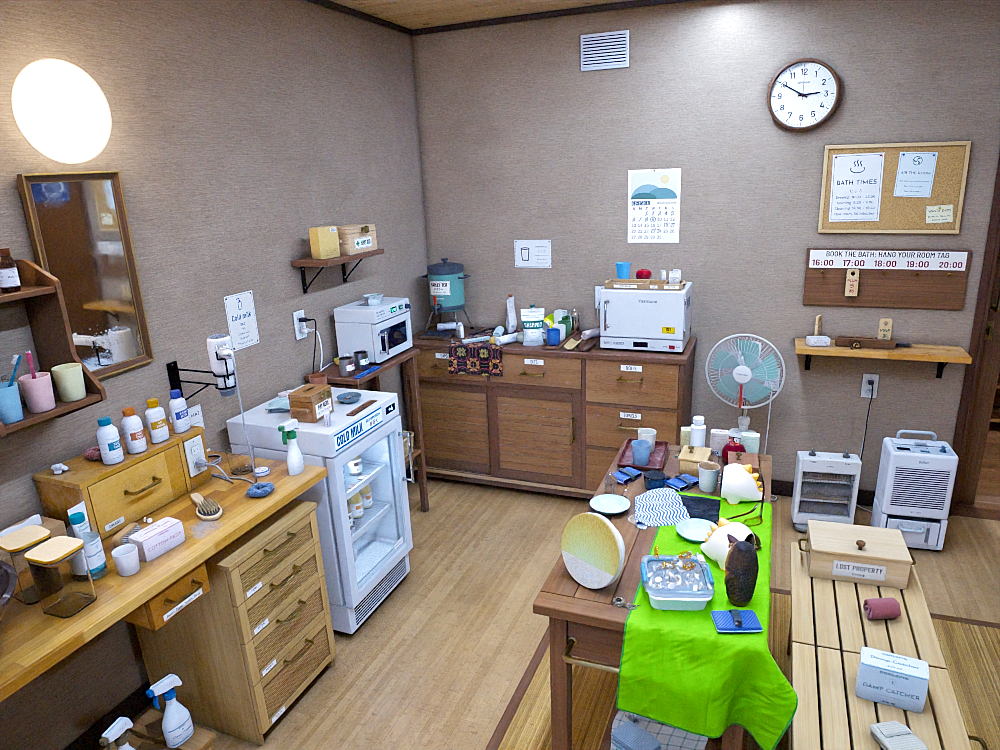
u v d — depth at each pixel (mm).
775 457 3480
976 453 3235
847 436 3314
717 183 3197
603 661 1563
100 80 1926
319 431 2303
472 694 2256
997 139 2731
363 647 2508
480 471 3697
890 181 2917
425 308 3916
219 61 2339
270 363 2718
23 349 1785
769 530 1802
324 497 2375
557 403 3384
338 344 3054
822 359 3253
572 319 3567
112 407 2056
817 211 3071
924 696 1523
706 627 1432
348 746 2060
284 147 2693
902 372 3135
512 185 3576
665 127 3209
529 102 3413
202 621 1985
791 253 3166
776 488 3518
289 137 2715
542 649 2459
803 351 3078
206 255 2362
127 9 1984
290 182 2744
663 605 1490
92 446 2001
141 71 2051
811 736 1499
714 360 3179
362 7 3007
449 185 3709
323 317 3022
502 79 3429
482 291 3824
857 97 2878
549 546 3144
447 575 2948
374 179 3317
